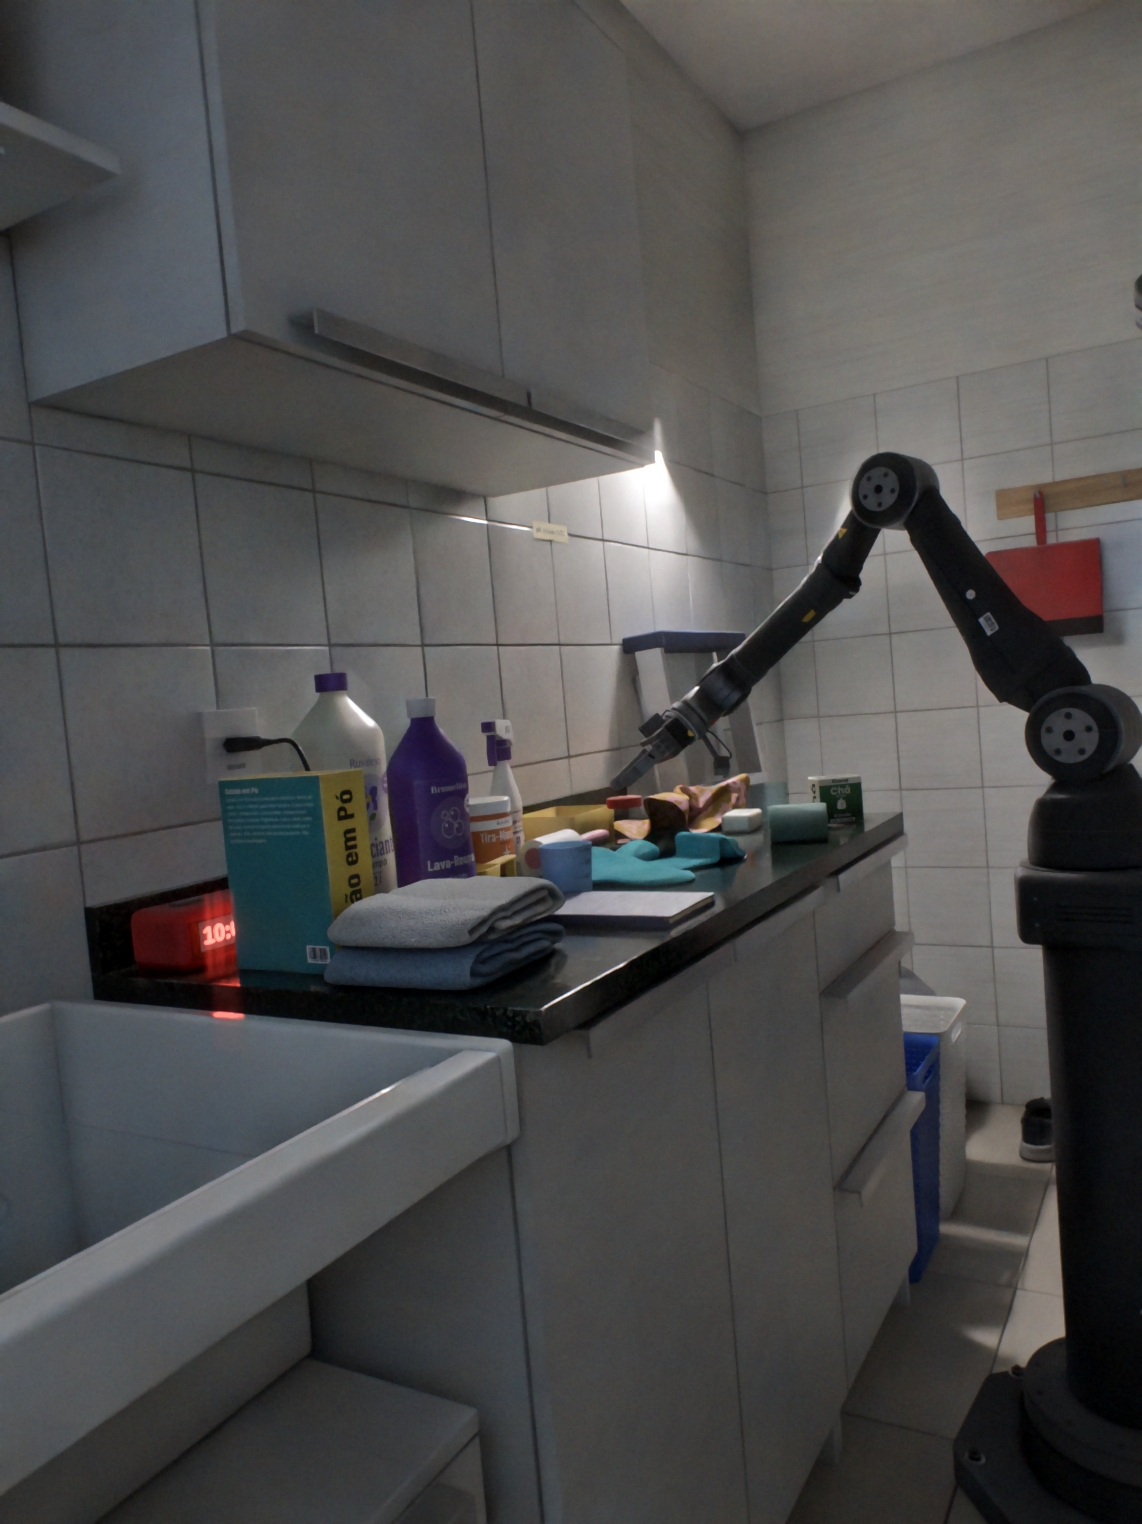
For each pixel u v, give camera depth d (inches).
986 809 110.08
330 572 58.69
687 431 100.44
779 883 53.57
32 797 43.38
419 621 65.26
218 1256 23.13
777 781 117.06
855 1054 66.62
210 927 44.57
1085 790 54.99
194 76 37.95
